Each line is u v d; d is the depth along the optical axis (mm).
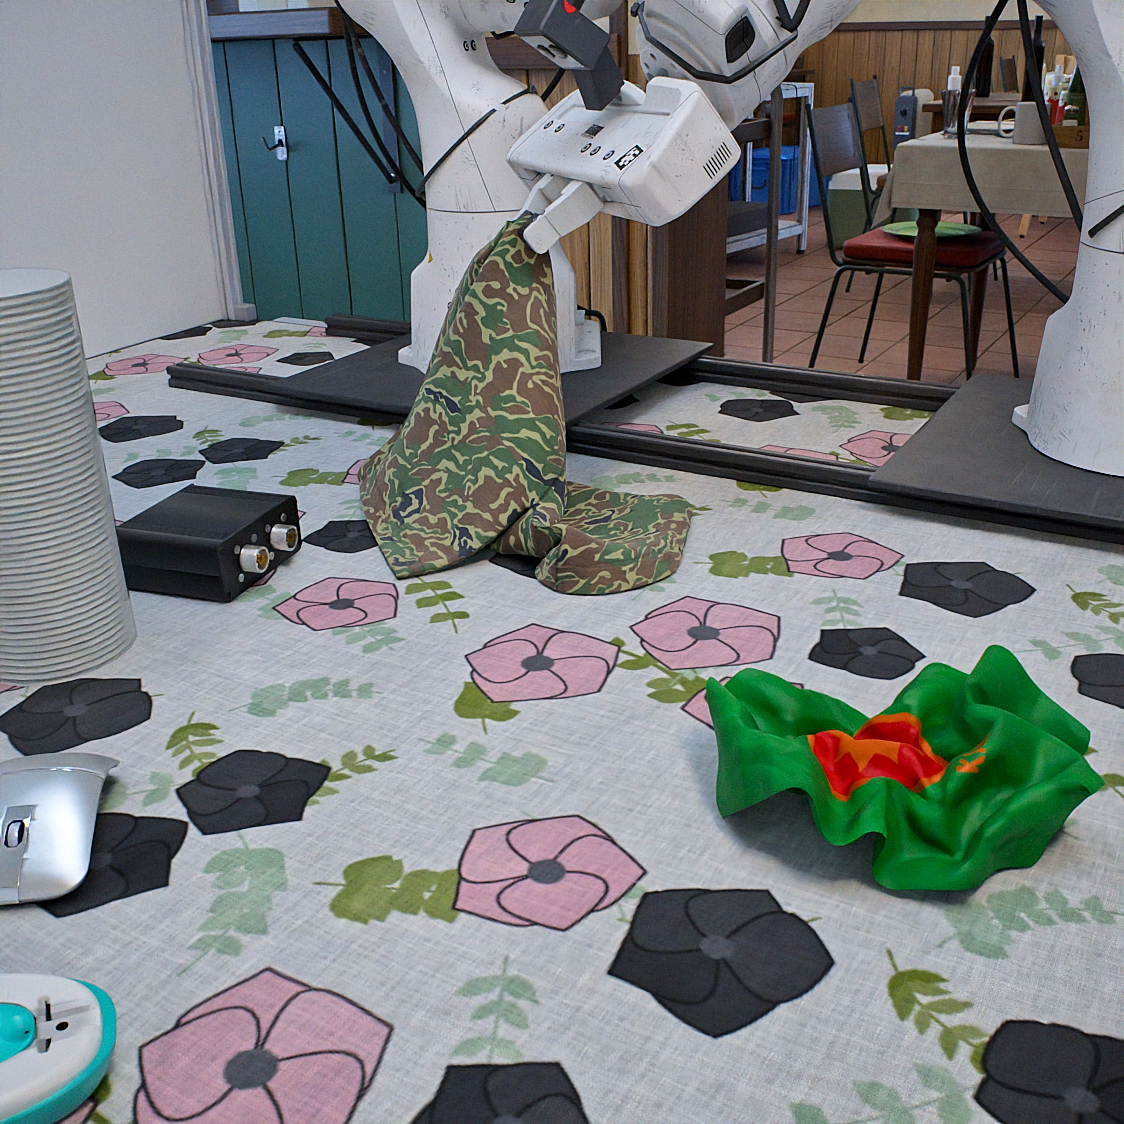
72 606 619
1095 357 788
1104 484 777
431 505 779
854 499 835
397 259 2178
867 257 3400
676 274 1963
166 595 724
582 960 432
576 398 987
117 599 645
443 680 621
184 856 493
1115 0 718
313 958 436
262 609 703
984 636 648
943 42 7750
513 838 499
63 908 464
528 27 708
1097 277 777
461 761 552
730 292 2670
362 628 677
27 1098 354
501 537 754
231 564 710
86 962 437
